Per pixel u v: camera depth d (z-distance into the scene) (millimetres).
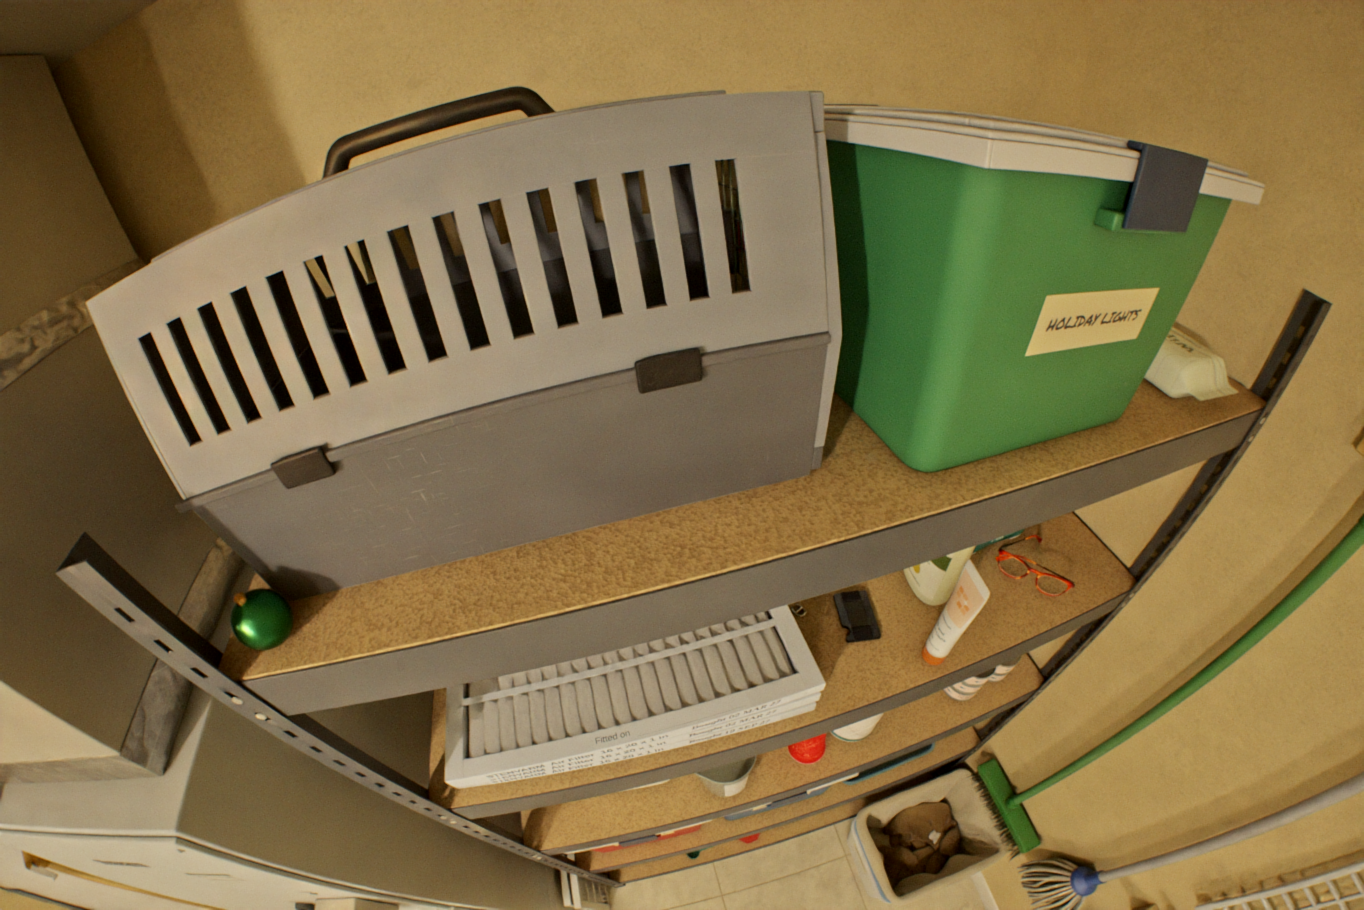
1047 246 234
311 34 331
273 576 330
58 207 260
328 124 401
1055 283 256
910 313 306
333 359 245
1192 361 378
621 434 317
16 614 217
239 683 302
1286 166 278
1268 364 381
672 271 260
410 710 782
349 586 359
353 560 340
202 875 368
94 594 210
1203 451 405
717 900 1413
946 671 625
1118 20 382
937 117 209
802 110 223
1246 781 457
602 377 280
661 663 638
